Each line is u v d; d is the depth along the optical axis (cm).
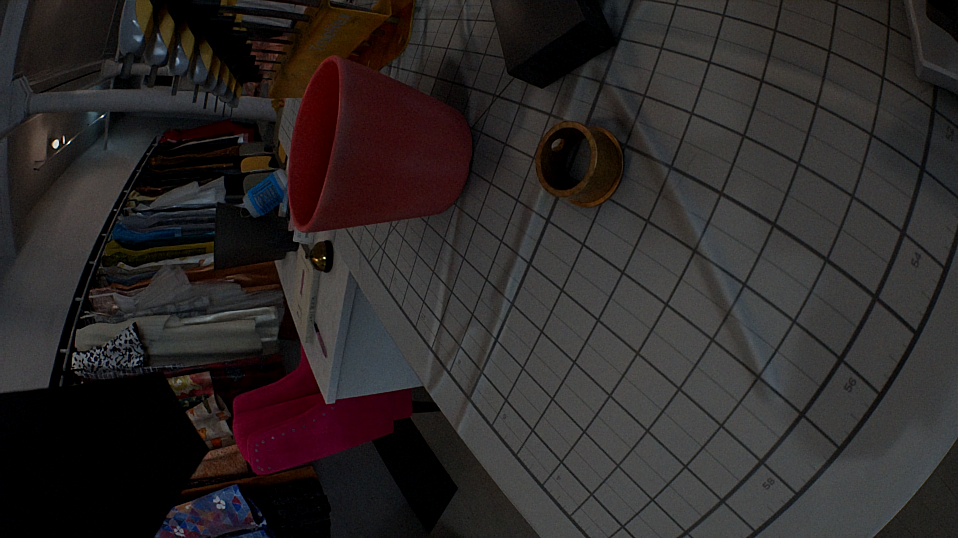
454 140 23.5
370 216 22.6
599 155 15.8
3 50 91.3
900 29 5.4
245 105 323.4
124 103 238.5
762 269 11.9
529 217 21.3
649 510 14.8
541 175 18.0
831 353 9.5
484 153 24.1
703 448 13.3
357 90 18.4
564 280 19.5
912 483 5.2
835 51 8.3
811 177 10.2
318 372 112.2
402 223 31.9
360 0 44.3
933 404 5.3
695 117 13.8
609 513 16.5
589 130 15.9
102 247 257.4
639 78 15.7
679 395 14.4
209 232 321.1
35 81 181.5
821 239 10.0
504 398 22.6
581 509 17.8
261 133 403.8
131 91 241.3
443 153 23.0
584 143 18.4
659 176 15.4
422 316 29.5
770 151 11.4
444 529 193.6
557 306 19.8
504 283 22.8
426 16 30.2
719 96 12.8
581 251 18.7
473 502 173.4
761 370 11.7
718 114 13.0
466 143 24.3
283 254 143.3
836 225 9.5
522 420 21.5
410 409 160.3
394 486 233.9
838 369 9.2
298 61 37.1
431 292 28.5
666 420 14.8
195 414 152.3
